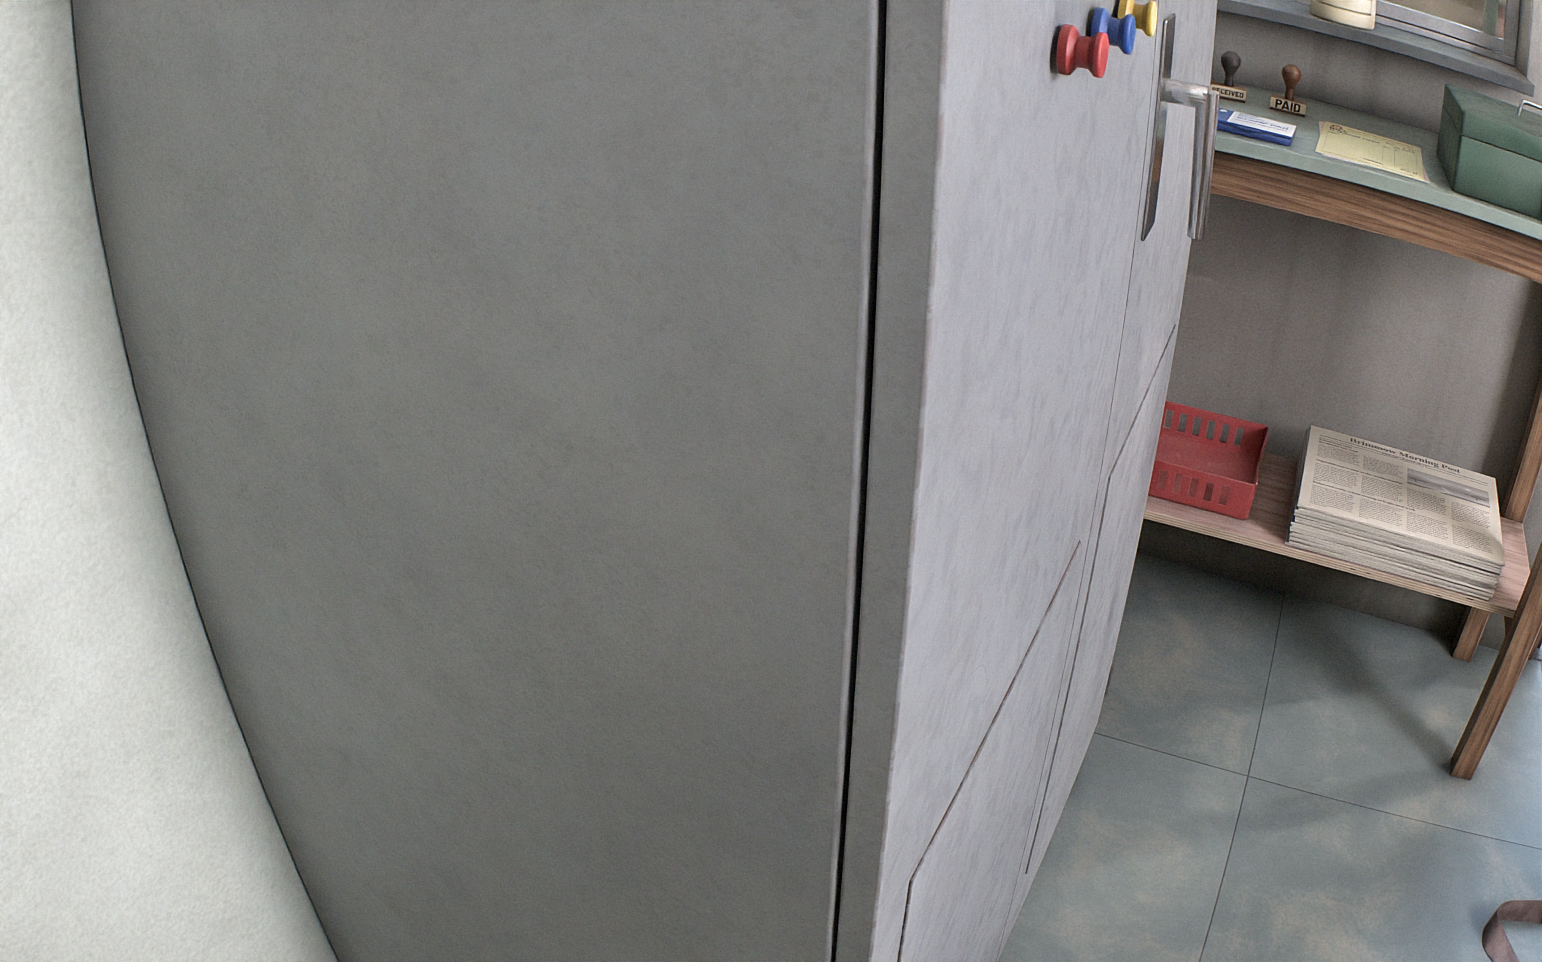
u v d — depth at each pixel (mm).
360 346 505
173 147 505
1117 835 1508
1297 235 1667
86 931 647
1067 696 1053
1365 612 1905
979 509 506
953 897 737
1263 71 1568
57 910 621
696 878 584
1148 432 1152
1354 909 1354
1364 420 1750
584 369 449
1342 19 1392
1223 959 1313
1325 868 1423
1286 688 1749
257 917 818
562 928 680
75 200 548
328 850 796
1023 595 674
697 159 381
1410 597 1846
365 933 848
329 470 561
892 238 366
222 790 763
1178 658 1823
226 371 566
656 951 642
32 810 597
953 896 736
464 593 555
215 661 737
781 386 411
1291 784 1568
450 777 649
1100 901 1412
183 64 475
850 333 388
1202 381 1863
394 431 521
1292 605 1934
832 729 483
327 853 800
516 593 535
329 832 778
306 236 488
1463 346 1603
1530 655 1758
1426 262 1576
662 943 634
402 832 717
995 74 378
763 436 425
